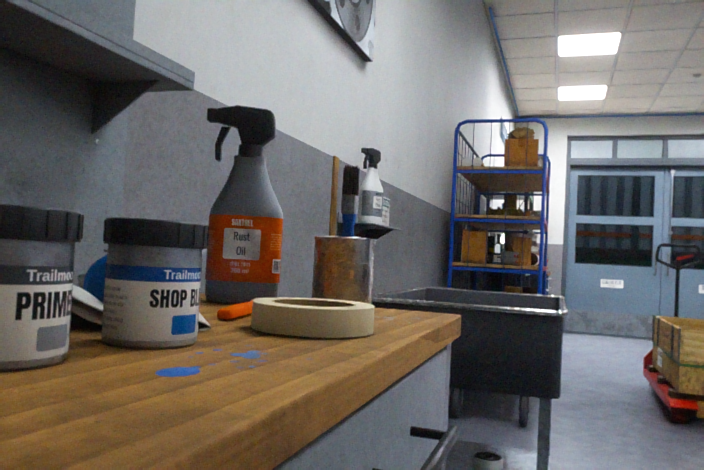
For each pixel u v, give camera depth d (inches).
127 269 16.83
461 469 87.44
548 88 303.83
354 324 21.11
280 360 16.24
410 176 118.60
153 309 16.83
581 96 314.17
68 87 35.65
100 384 12.43
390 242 106.51
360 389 16.21
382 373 18.21
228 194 32.34
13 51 32.02
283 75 63.71
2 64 31.42
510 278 236.87
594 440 135.66
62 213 13.84
